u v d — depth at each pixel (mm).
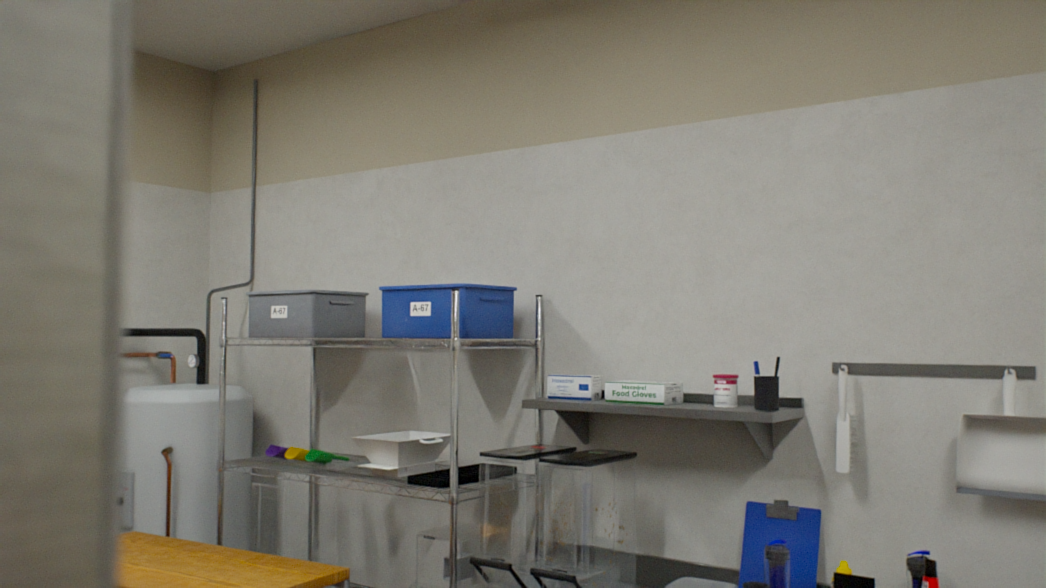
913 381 2553
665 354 3004
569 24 3283
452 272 3553
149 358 4196
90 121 282
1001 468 2364
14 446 261
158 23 3822
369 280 3816
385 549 3701
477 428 3450
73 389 276
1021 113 2422
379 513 3729
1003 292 2430
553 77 3314
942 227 2525
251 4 3599
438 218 3607
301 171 4099
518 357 3352
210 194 4477
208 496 3734
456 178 3561
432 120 3650
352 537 3814
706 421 2910
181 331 3950
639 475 3042
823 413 2695
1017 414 2399
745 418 2571
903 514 2554
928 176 2551
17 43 265
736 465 2845
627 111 3128
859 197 2659
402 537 3650
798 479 2730
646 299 3053
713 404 2844
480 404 3446
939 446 2507
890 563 2569
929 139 2554
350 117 3927
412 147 3708
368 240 3829
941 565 2492
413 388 3648
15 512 261
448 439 3335
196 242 4408
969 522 2456
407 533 3635
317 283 4002
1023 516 2382
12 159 263
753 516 2790
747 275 2849
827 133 2721
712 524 2884
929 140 2554
